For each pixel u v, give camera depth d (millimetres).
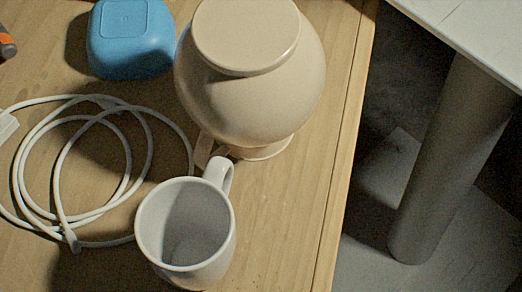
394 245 1514
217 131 596
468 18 720
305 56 576
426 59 1836
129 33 721
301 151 697
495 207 1610
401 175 1658
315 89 593
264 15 570
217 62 549
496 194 1640
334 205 667
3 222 670
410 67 1825
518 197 1634
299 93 577
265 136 595
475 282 1526
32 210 675
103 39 719
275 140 611
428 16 723
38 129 716
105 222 667
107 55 719
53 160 702
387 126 1741
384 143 1702
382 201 1627
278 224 659
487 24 715
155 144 707
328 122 712
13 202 680
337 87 732
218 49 555
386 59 1840
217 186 569
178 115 722
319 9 784
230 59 550
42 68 758
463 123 999
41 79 751
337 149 697
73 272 643
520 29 711
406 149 1692
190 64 577
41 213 668
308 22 602
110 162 698
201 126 607
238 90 561
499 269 1538
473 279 1529
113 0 742
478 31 711
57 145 710
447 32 712
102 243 650
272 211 666
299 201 670
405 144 1699
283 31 562
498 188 1647
